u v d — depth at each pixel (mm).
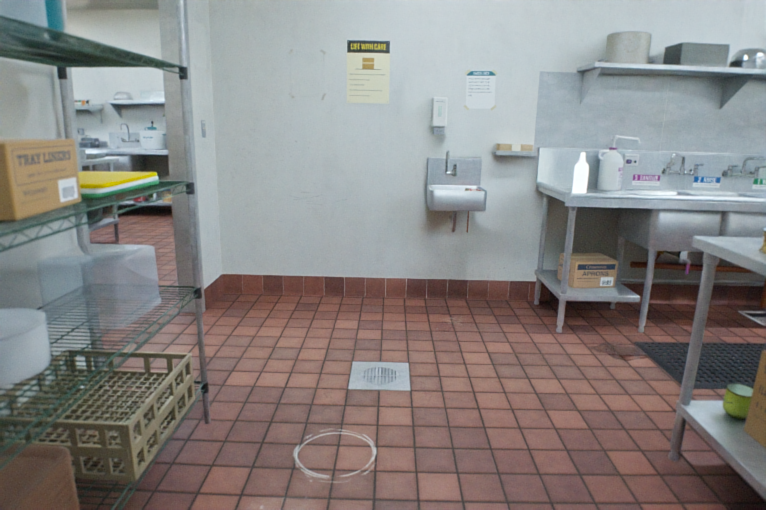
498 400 2441
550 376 2689
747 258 1547
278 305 3665
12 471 1253
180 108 3152
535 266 3836
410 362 2825
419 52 3479
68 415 1673
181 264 3396
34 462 1291
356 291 3895
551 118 3571
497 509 1730
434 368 2756
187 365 1948
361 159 3660
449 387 2556
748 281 3682
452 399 2443
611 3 3386
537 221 3753
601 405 2407
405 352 2947
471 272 3853
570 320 3494
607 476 1903
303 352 2915
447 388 2546
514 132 3601
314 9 3420
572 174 3633
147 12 6990
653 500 1775
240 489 1798
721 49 3172
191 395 1979
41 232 1821
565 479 1885
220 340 3048
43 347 1293
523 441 2118
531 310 3675
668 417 2309
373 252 3824
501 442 2109
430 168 3615
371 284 3880
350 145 3637
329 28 3448
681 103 3534
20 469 1262
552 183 3650
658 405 2412
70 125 1899
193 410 2291
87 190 1466
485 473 1918
